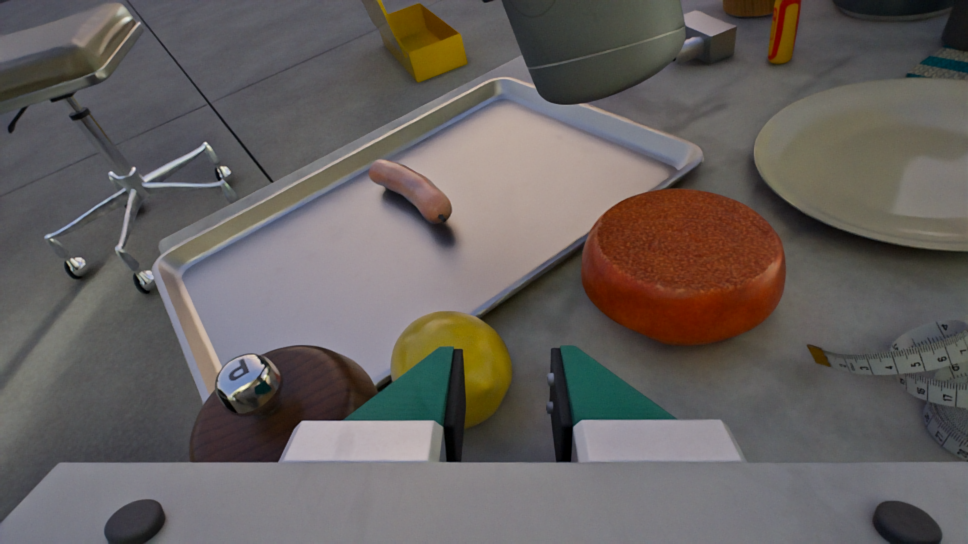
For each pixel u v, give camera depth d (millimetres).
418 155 541
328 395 132
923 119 406
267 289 440
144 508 66
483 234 431
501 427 307
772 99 481
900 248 336
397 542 63
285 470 73
